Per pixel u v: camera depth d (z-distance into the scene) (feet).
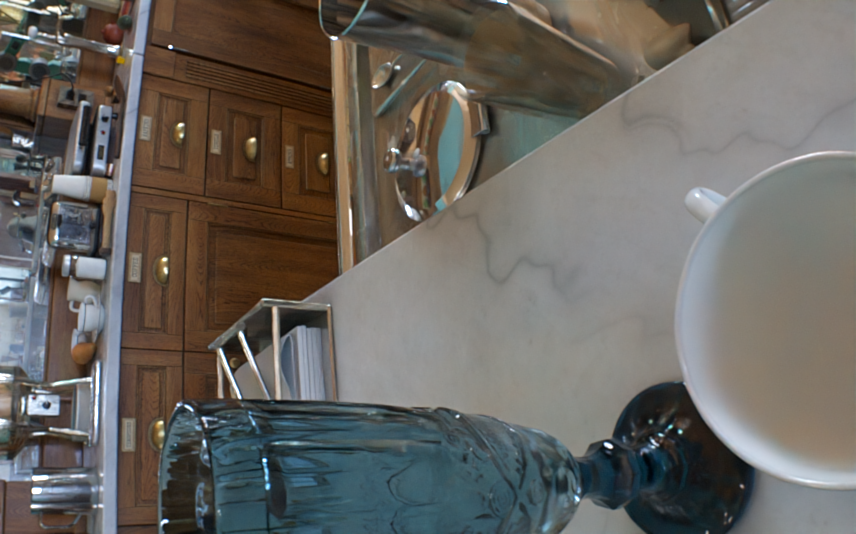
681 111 0.922
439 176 2.061
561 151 1.123
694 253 0.621
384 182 2.442
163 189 6.307
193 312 6.103
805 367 0.679
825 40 0.748
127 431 5.408
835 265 0.675
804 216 0.631
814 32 0.760
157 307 5.919
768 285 0.682
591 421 1.000
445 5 1.523
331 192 7.501
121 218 5.902
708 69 0.889
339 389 1.708
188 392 5.837
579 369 1.034
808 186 0.579
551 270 1.112
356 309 1.676
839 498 0.679
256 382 1.824
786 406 0.642
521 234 1.186
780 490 0.738
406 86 2.389
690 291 0.631
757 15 0.829
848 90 0.720
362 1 1.708
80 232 6.150
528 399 1.122
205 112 6.835
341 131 2.640
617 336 0.979
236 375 1.985
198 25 7.118
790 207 0.616
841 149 0.723
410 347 1.448
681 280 0.628
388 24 1.494
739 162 0.837
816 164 0.533
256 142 6.992
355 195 2.482
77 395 5.947
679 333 0.625
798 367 0.679
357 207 2.457
